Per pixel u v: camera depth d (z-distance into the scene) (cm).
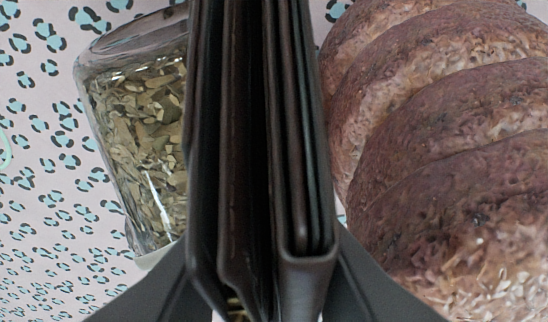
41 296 66.1
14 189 49.0
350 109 27.4
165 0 34.0
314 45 5.9
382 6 29.8
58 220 52.7
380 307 5.7
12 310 70.3
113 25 35.4
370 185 23.8
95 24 35.2
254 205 7.3
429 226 16.8
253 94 9.0
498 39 23.2
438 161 18.9
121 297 5.8
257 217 8.1
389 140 23.5
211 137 6.3
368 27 30.1
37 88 39.4
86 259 58.3
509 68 21.4
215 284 5.8
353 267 6.8
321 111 5.4
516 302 14.8
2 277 62.8
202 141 5.6
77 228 53.7
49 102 40.6
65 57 37.3
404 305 5.7
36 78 38.7
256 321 7.4
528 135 17.1
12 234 55.0
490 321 15.9
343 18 33.5
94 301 66.3
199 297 7.3
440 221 16.6
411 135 22.2
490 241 14.8
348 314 6.4
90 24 35.2
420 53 24.4
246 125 7.1
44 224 53.3
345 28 32.0
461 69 23.6
